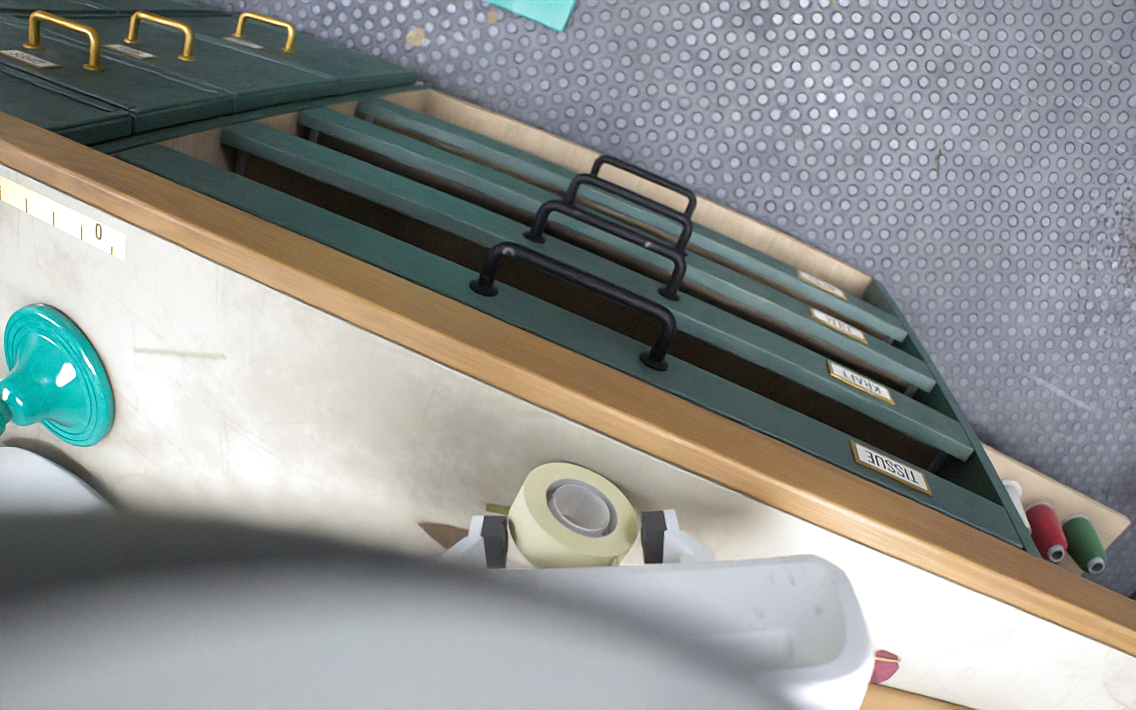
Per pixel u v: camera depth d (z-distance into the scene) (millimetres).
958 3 864
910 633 313
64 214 322
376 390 321
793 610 209
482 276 460
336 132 705
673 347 613
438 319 309
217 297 320
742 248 823
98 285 338
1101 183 914
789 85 994
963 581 292
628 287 567
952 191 996
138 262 324
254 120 634
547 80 1083
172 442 378
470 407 312
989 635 303
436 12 1069
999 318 1064
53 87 483
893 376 714
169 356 347
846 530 294
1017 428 1141
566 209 568
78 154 329
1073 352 1048
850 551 299
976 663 313
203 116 581
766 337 584
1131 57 823
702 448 294
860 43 935
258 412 347
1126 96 847
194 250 311
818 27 942
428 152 713
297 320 314
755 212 1100
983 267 1035
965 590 294
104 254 327
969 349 1103
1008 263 1019
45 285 350
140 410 374
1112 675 296
